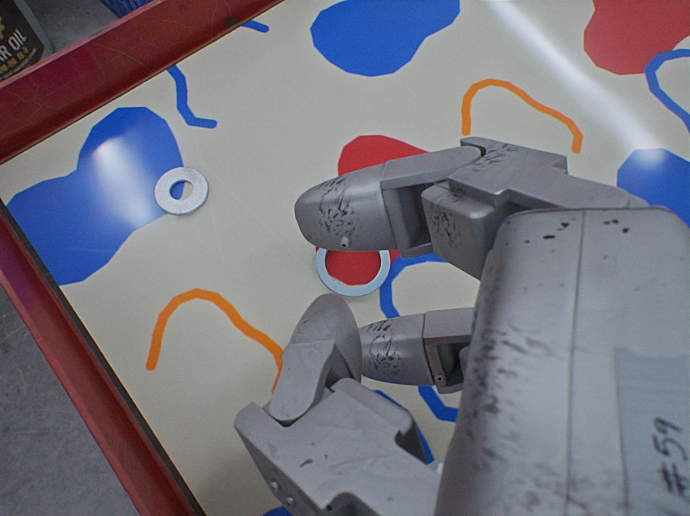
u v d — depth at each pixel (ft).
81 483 3.138
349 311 0.505
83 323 0.728
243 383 0.697
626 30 0.931
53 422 3.271
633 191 0.808
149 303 0.739
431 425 0.676
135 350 0.714
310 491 0.316
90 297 0.742
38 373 3.386
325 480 0.319
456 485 0.235
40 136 0.856
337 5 0.956
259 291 0.746
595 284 0.257
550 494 0.207
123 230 0.783
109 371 0.709
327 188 0.497
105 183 0.813
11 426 3.263
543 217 0.313
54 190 0.808
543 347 0.242
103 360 0.714
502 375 0.244
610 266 0.263
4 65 3.872
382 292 0.745
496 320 0.267
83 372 0.657
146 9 0.812
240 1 0.920
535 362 0.239
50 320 0.682
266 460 0.357
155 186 0.803
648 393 0.211
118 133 0.849
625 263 0.262
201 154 0.834
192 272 0.757
